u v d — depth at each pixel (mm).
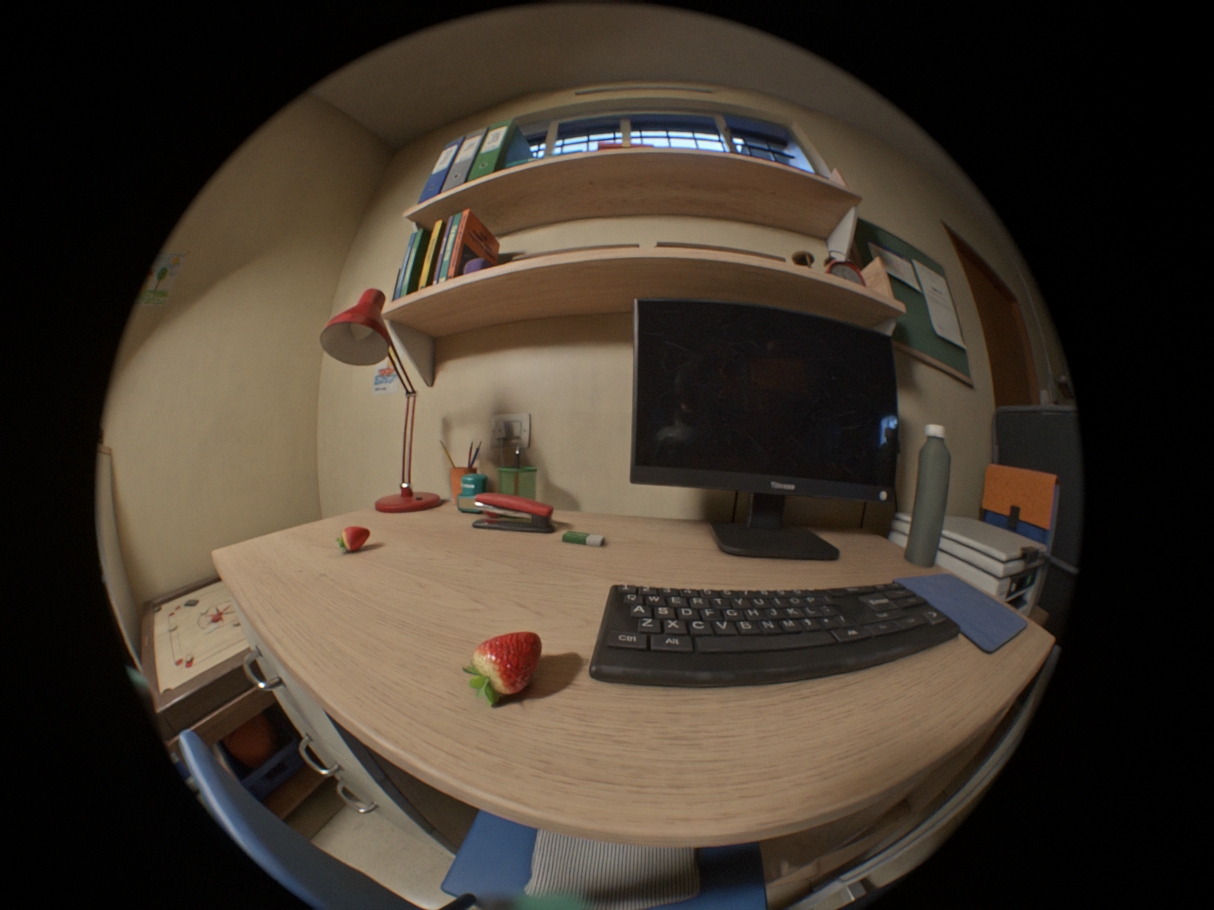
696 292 474
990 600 107
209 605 295
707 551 407
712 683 146
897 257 355
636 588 265
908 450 491
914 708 73
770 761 88
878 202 308
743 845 153
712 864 137
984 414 346
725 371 401
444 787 83
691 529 527
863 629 152
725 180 362
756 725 114
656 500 667
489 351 696
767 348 376
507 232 623
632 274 437
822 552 343
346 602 208
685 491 650
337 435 875
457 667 162
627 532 502
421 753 92
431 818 218
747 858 130
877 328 367
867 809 77
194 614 225
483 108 501
